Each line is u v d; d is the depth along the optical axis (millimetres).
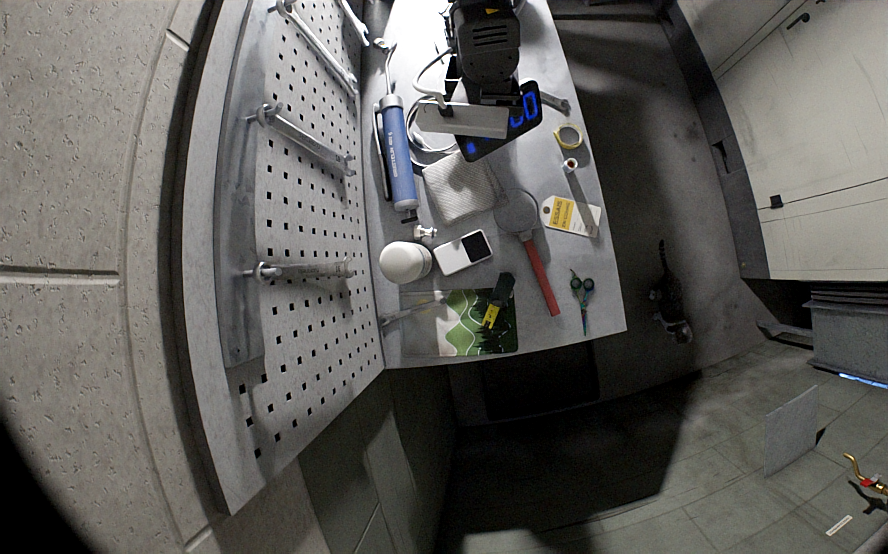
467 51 259
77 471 64
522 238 676
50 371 77
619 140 1645
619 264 1496
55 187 107
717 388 1108
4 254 65
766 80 1107
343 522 312
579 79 1734
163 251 202
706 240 1507
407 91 790
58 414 71
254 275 270
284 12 362
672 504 576
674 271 1477
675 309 1260
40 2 80
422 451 751
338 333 468
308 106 492
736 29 1206
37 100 91
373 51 824
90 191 136
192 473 150
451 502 780
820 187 905
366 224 704
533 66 800
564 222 705
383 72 806
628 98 1704
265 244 335
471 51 260
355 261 602
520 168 737
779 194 1137
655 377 1352
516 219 710
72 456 66
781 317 1379
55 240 103
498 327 655
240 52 306
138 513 87
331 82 597
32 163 90
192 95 244
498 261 690
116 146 162
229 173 281
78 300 112
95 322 121
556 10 1857
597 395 1296
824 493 353
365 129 768
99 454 85
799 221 1030
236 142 297
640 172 1602
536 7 849
